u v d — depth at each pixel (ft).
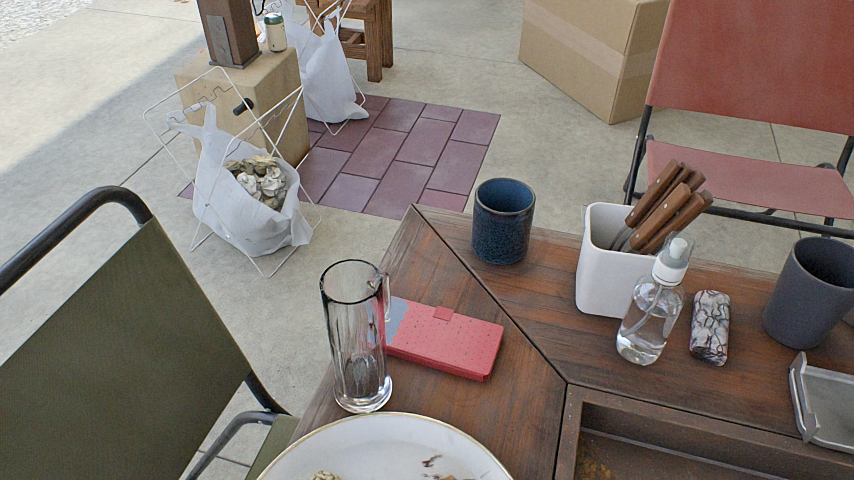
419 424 1.982
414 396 2.131
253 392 3.214
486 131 7.881
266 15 6.306
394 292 2.510
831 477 1.996
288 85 6.633
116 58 9.529
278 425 3.176
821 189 4.715
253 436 4.570
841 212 4.401
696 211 2.051
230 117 6.311
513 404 2.107
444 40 10.045
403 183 7.019
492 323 2.325
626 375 2.199
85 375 2.268
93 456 2.308
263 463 3.026
